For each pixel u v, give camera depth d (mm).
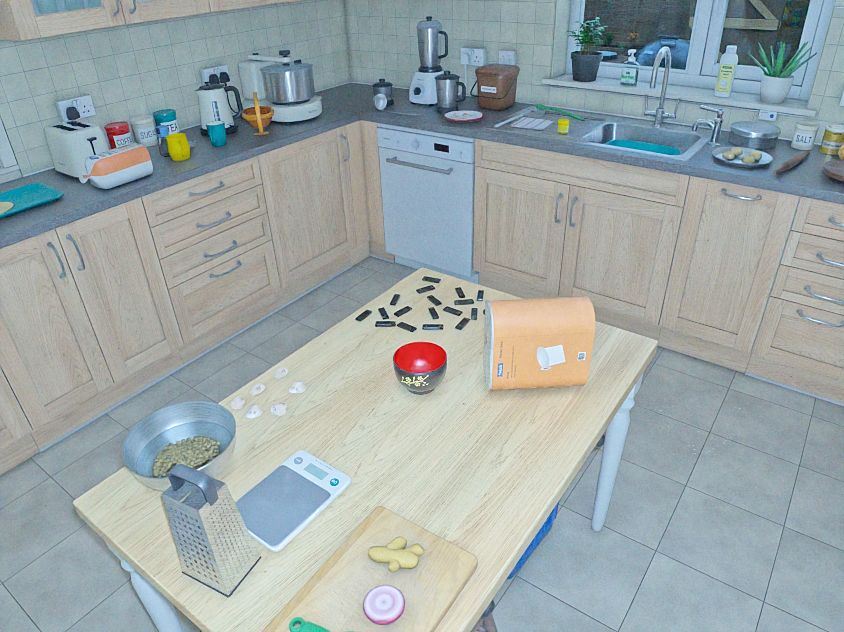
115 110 2672
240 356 2860
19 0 1976
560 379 1367
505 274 3088
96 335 2327
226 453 1154
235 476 1210
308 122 2991
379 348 1579
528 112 3036
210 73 2968
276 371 1494
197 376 2736
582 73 2942
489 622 1450
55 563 1898
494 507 1125
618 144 2748
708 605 1713
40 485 2188
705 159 2326
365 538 1051
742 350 2510
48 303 2142
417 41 3411
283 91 2895
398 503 1141
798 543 1874
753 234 2278
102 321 2331
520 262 3006
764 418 2375
